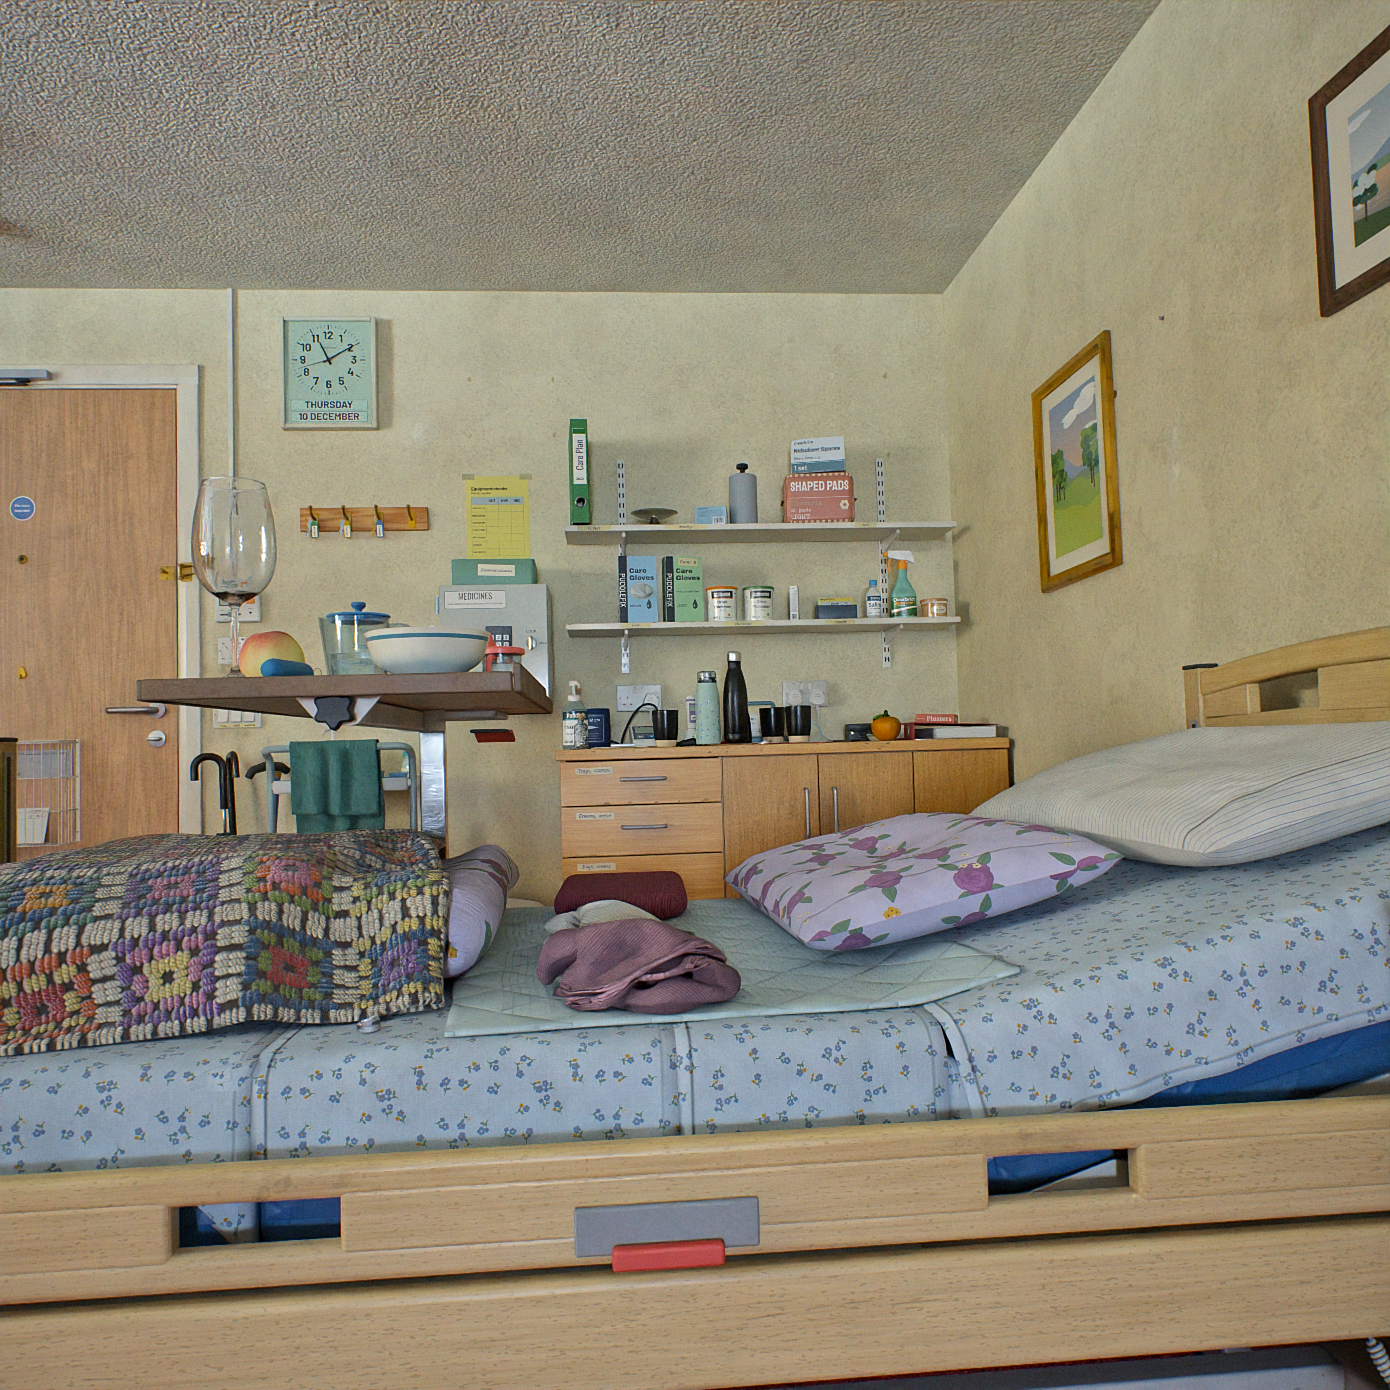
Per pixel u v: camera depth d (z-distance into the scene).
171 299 3.502
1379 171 1.636
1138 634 2.419
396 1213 0.876
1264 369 1.940
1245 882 1.163
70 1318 0.855
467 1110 0.938
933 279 3.594
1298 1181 0.939
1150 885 1.258
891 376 3.688
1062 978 1.017
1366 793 1.143
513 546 3.552
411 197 2.968
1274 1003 1.003
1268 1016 1.001
